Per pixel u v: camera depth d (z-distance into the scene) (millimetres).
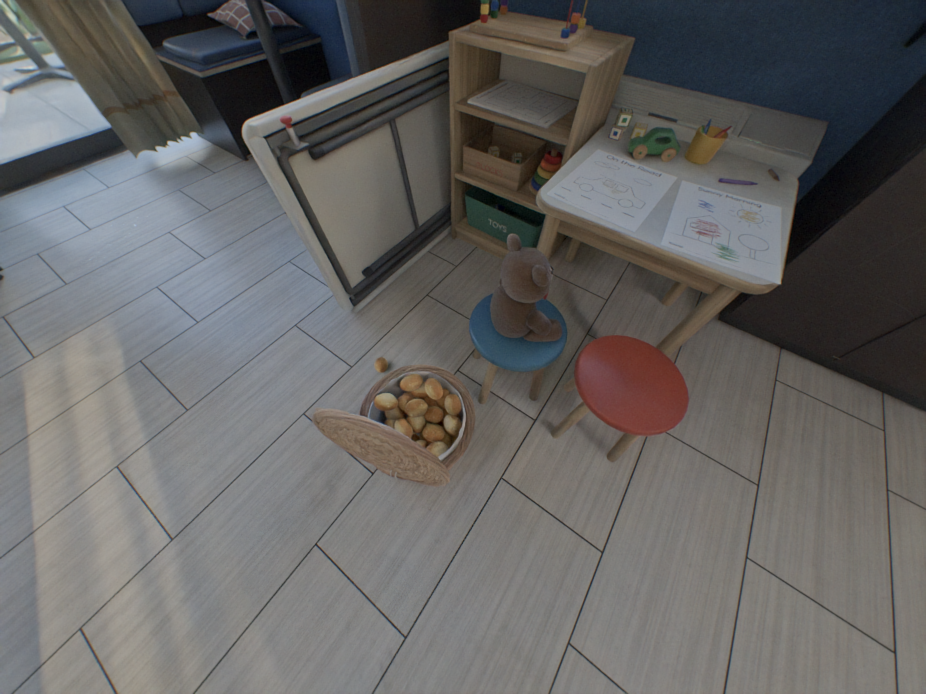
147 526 783
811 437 934
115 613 692
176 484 837
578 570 747
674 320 1171
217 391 986
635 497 836
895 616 710
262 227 1433
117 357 1047
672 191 757
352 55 890
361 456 700
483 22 838
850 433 942
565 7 1078
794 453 907
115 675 640
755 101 970
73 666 646
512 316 669
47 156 1607
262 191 1590
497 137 1208
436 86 1068
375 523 794
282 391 989
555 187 756
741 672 656
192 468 859
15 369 1017
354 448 670
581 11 1061
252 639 672
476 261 1331
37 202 1510
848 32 801
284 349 1075
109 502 811
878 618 707
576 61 734
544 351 752
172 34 1588
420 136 1100
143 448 887
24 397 965
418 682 640
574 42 781
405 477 695
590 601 716
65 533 773
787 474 875
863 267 799
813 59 858
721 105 987
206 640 670
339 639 674
